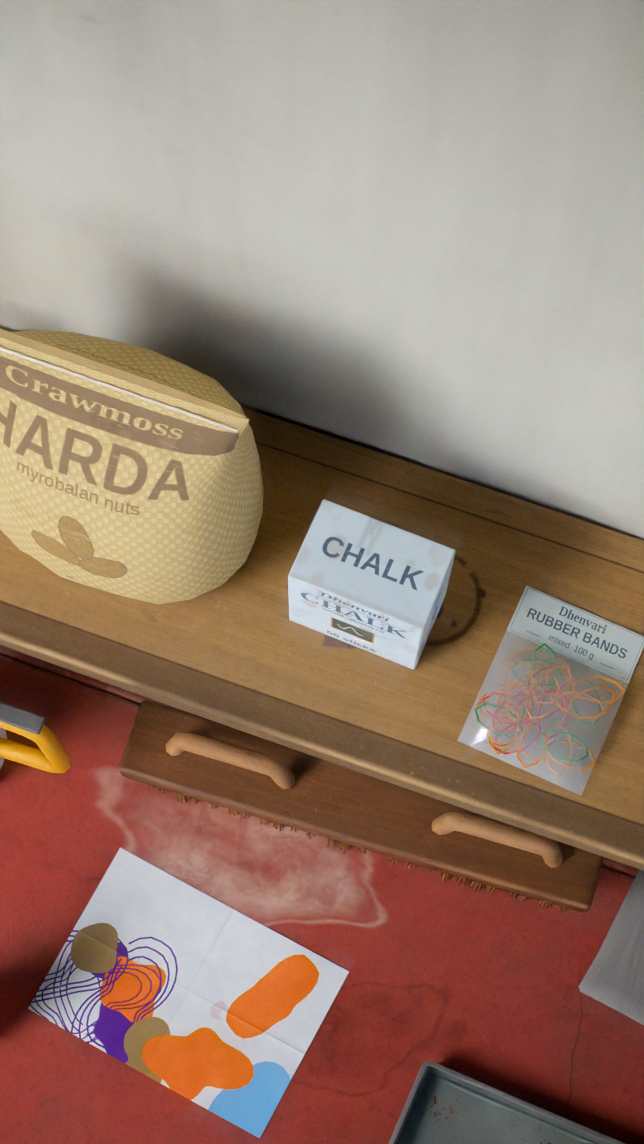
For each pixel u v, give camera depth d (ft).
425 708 4.047
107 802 5.908
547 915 5.798
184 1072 5.620
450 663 4.082
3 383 3.626
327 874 5.837
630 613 4.125
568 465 3.992
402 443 4.192
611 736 4.030
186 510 3.677
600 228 3.103
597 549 4.176
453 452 4.140
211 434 3.554
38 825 5.880
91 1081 5.611
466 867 5.570
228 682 4.063
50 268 3.990
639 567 4.162
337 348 3.868
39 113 3.394
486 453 4.084
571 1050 5.656
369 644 4.036
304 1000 5.698
